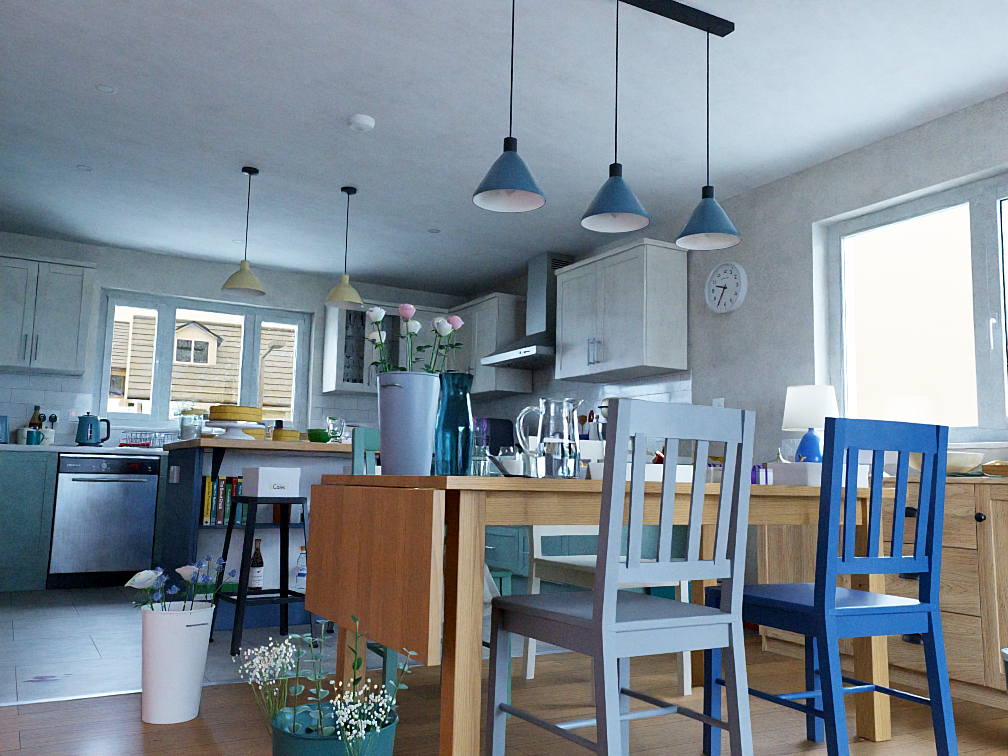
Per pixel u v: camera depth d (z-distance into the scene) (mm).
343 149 4423
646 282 5098
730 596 1990
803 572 3832
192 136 4312
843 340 4393
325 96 3818
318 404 7111
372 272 7032
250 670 3357
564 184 4858
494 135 4196
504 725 2114
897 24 3143
